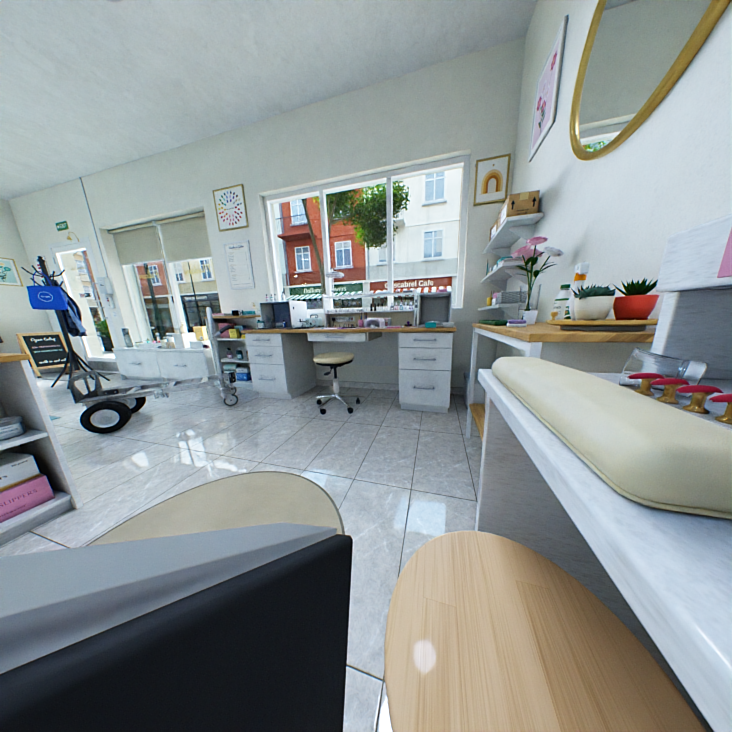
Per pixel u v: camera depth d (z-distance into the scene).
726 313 0.315
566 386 0.201
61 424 1.891
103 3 1.448
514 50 1.704
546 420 0.202
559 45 1.154
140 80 1.910
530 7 1.517
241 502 1.021
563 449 0.171
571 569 0.458
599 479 0.139
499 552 0.366
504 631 0.275
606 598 0.452
